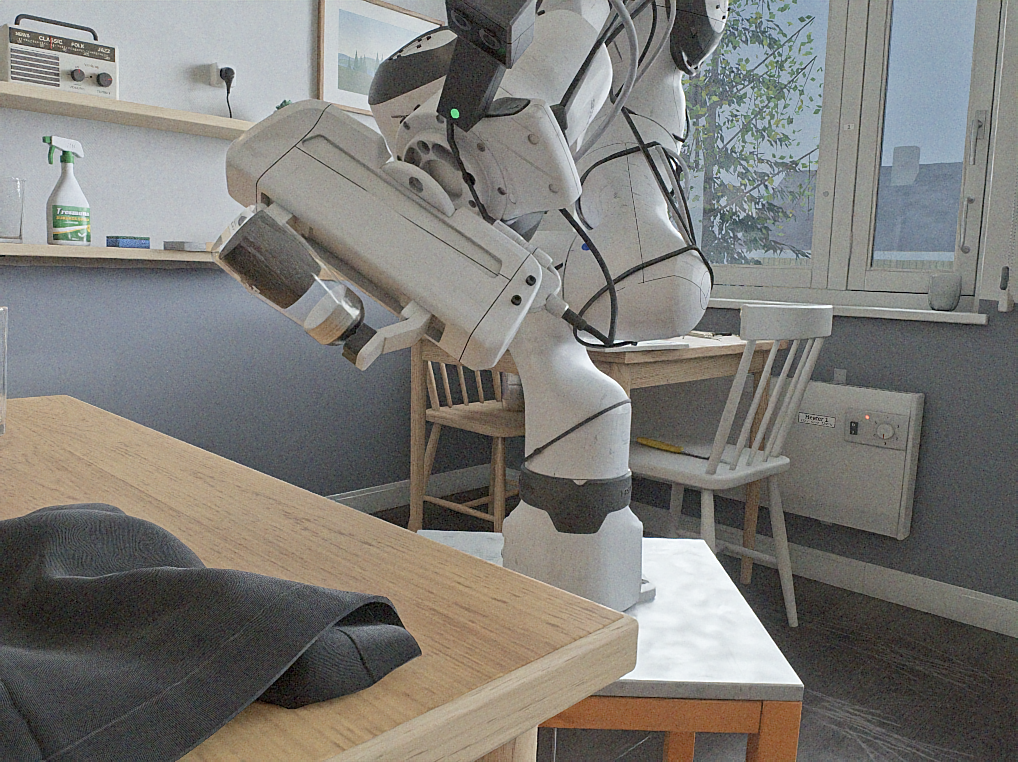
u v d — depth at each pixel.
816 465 2.302
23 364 2.056
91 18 2.070
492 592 0.385
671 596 0.863
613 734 1.559
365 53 2.688
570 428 0.786
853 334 2.296
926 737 1.572
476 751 0.292
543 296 0.483
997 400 2.047
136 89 2.177
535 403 0.809
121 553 0.335
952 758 1.500
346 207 0.458
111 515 0.348
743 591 2.314
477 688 0.297
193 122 2.110
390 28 2.749
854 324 2.292
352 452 2.864
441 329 0.469
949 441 2.136
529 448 0.826
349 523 0.482
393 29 2.758
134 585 0.300
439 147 0.498
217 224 2.397
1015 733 1.589
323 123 0.479
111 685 0.255
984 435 2.075
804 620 2.123
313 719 0.269
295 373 2.655
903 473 2.135
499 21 0.380
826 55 2.444
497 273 0.468
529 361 0.803
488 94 0.441
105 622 0.295
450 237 0.471
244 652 0.273
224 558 0.415
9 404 0.826
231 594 0.295
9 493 0.512
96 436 0.691
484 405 2.671
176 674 0.264
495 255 0.471
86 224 2.007
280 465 2.655
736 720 0.684
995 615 2.073
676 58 0.867
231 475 0.581
